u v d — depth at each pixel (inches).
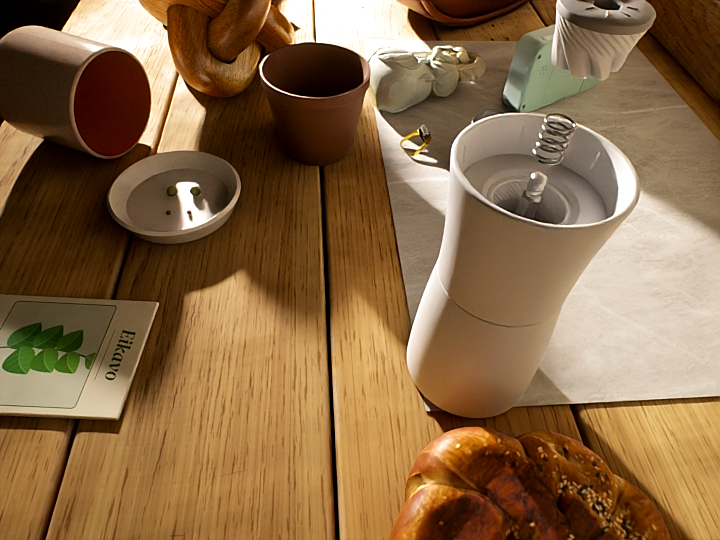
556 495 8.45
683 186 15.98
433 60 17.94
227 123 17.19
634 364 11.74
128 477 9.71
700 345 12.15
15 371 10.91
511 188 8.39
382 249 13.78
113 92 16.49
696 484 10.08
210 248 13.55
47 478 9.64
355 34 21.70
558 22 5.82
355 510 9.51
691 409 11.12
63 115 13.62
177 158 15.18
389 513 9.50
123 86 16.26
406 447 10.31
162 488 9.61
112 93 16.52
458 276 8.31
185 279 12.84
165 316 12.10
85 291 12.47
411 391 11.12
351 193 15.18
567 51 5.86
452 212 7.76
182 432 10.32
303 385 11.10
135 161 15.72
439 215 14.67
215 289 12.68
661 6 22.08
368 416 10.70
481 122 8.00
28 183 14.88
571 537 8.10
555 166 8.43
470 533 8.06
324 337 11.94
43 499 9.41
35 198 14.49
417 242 13.94
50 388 10.69
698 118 18.53
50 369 10.97
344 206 14.81
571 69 5.96
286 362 11.45
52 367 11.00
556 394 11.16
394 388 11.14
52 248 13.32
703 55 19.80
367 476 9.91
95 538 9.03
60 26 50.70
